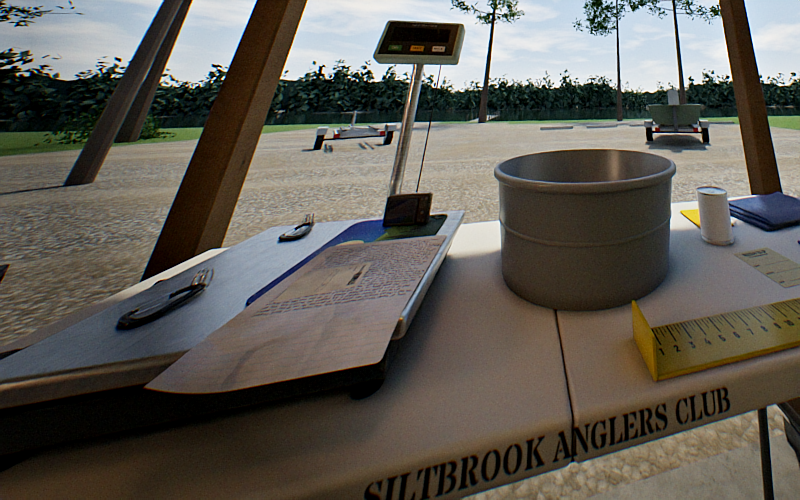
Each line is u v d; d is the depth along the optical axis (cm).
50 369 30.2
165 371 29.8
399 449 30.3
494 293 55.2
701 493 84.5
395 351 39.1
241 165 85.8
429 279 46.1
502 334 45.3
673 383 37.1
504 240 60.0
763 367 39.4
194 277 42.9
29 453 30.2
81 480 28.1
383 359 36.6
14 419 29.3
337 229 63.8
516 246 56.3
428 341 44.2
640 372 38.7
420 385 37.2
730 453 94.1
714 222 74.5
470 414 33.7
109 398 31.0
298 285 43.1
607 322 47.6
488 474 30.4
